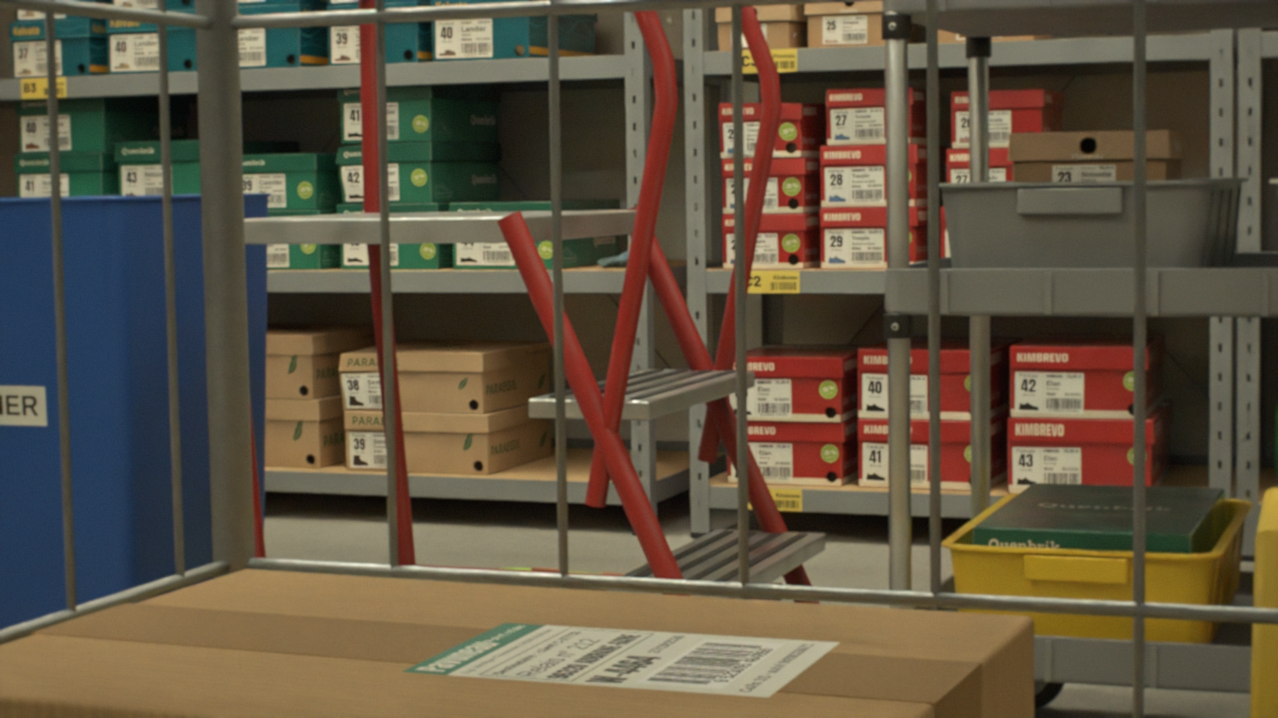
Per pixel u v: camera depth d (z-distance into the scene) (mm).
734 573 2580
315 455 4456
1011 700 918
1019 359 3915
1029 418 3922
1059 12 2342
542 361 4555
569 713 797
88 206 2756
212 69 1209
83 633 951
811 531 4192
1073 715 2738
